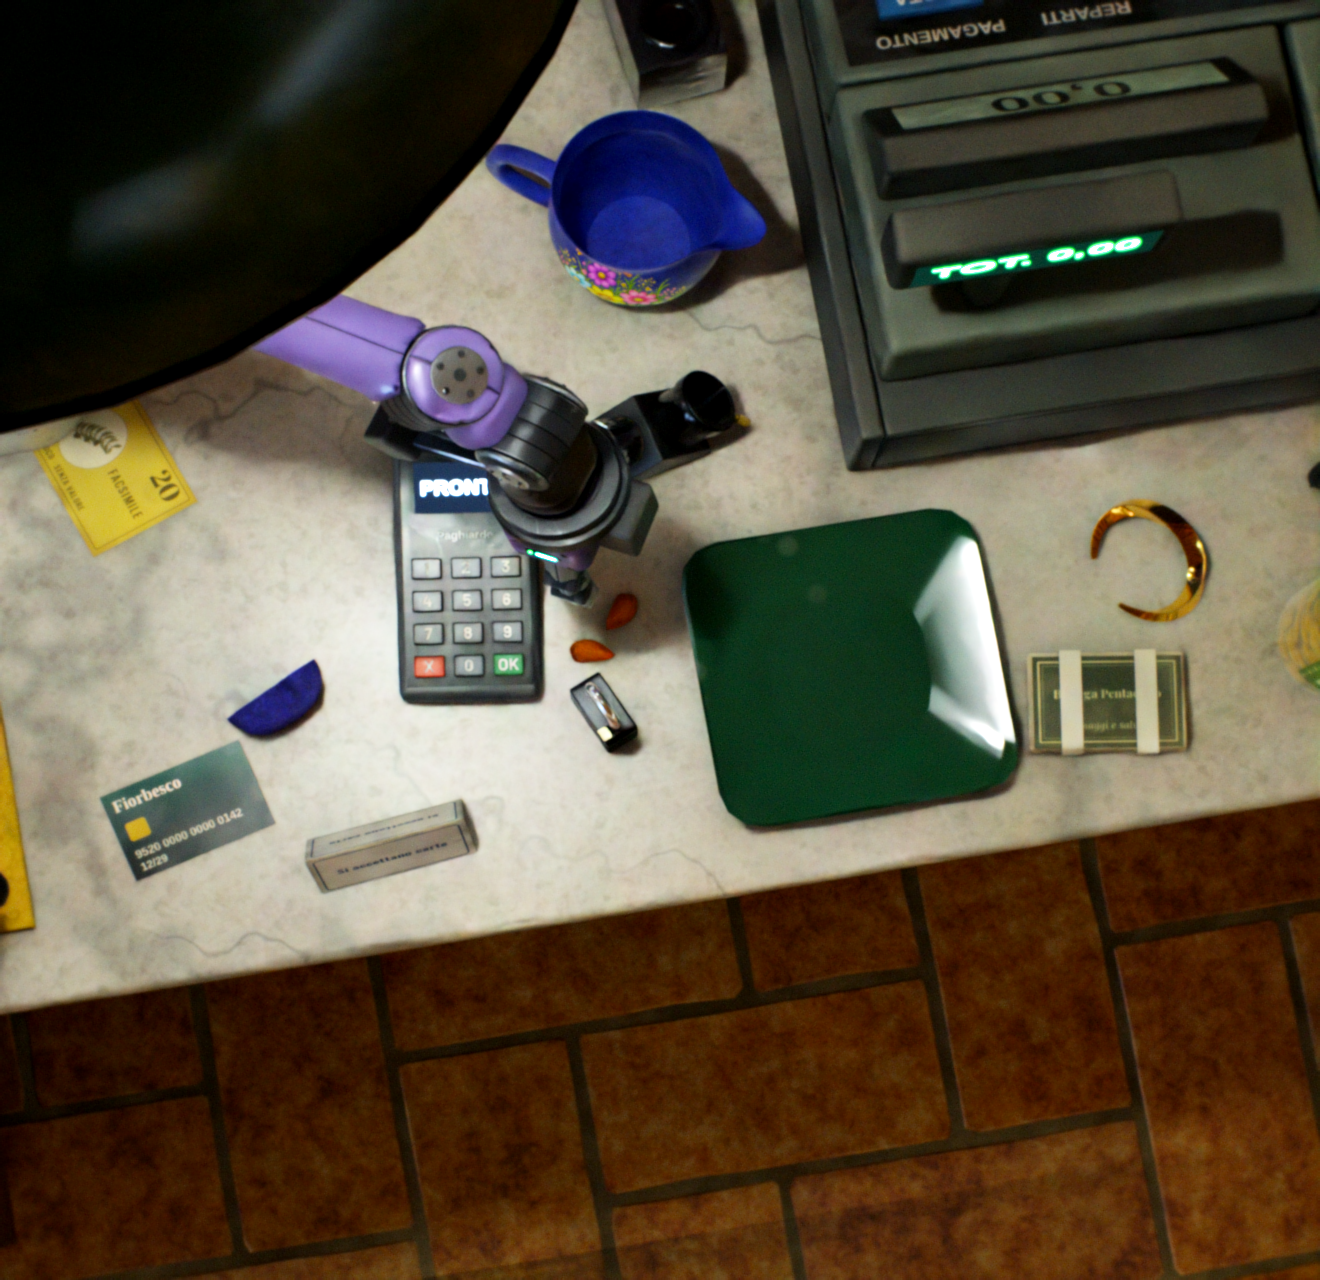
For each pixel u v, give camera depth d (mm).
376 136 676
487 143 705
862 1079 2636
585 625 1760
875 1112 2633
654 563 1765
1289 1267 2618
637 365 1780
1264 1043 2642
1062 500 1771
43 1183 2620
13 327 668
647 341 1782
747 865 1742
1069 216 1463
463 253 1788
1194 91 1568
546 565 1578
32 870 1739
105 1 628
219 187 660
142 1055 2636
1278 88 1621
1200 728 1754
